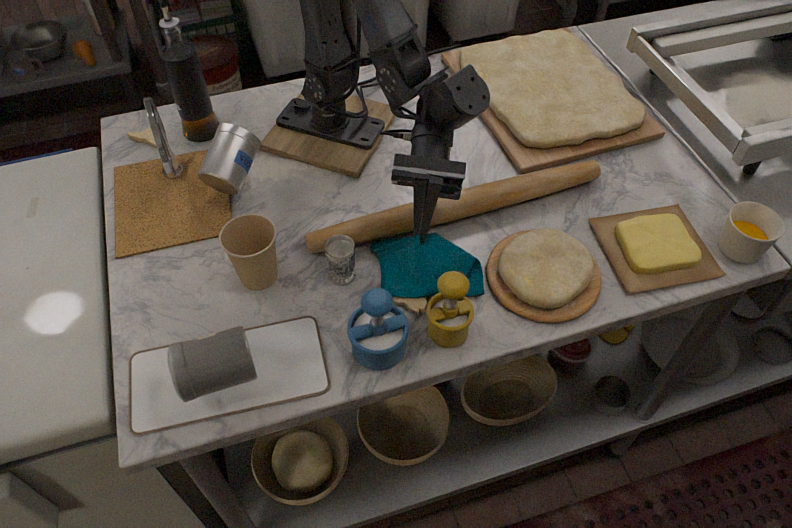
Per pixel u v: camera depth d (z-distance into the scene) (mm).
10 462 875
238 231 915
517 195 1010
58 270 1003
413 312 904
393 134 908
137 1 2090
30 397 866
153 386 836
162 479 1046
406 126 1163
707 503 1604
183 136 1148
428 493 1391
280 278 949
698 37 1201
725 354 1590
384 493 1391
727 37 1217
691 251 947
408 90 871
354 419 1499
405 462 1351
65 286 983
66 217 1073
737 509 1606
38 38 2415
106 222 1019
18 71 2245
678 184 1069
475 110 830
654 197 1051
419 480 1408
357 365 858
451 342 862
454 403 1523
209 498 1036
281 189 1064
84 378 884
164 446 787
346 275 924
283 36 2449
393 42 849
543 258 922
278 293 932
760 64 1284
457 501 1624
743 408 1779
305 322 898
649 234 970
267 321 901
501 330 891
